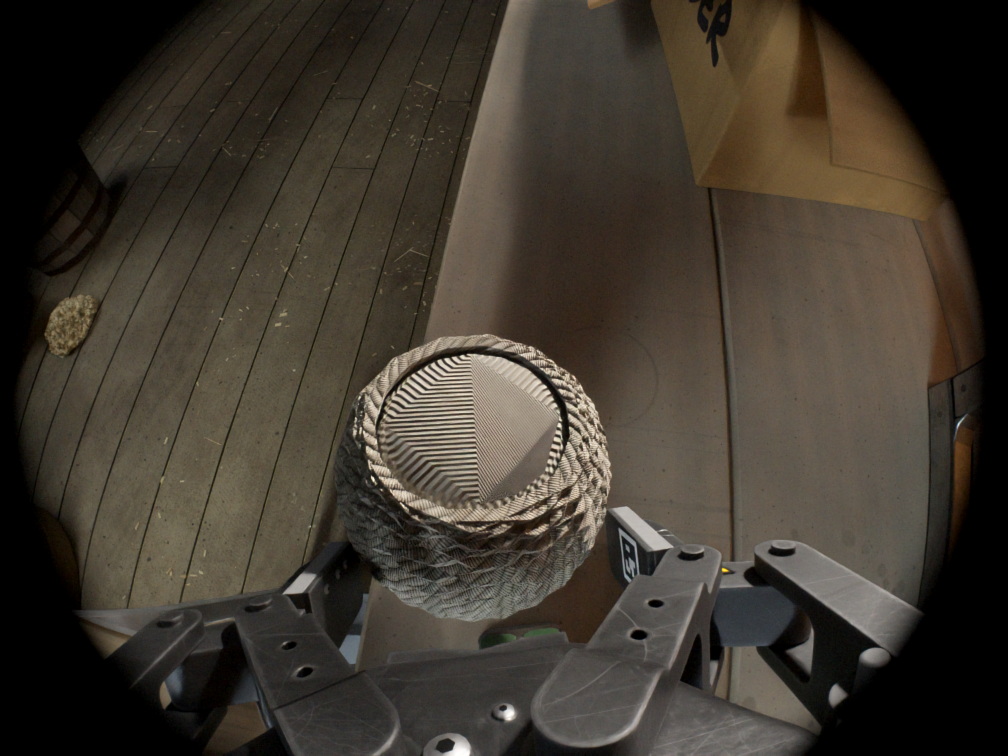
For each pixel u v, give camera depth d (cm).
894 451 23.4
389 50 174.7
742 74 23.3
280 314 124.0
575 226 29.9
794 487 22.9
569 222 30.0
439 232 134.6
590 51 38.1
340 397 114.4
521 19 40.5
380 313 123.9
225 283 129.3
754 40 21.5
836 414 24.4
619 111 34.6
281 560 98.9
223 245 135.1
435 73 166.7
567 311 27.3
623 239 29.4
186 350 120.7
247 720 31.4
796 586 7.0
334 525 102.0
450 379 12.7
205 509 103.8
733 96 24.7
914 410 24.4
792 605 7.8
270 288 128.1
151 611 47.7
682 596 6.5
